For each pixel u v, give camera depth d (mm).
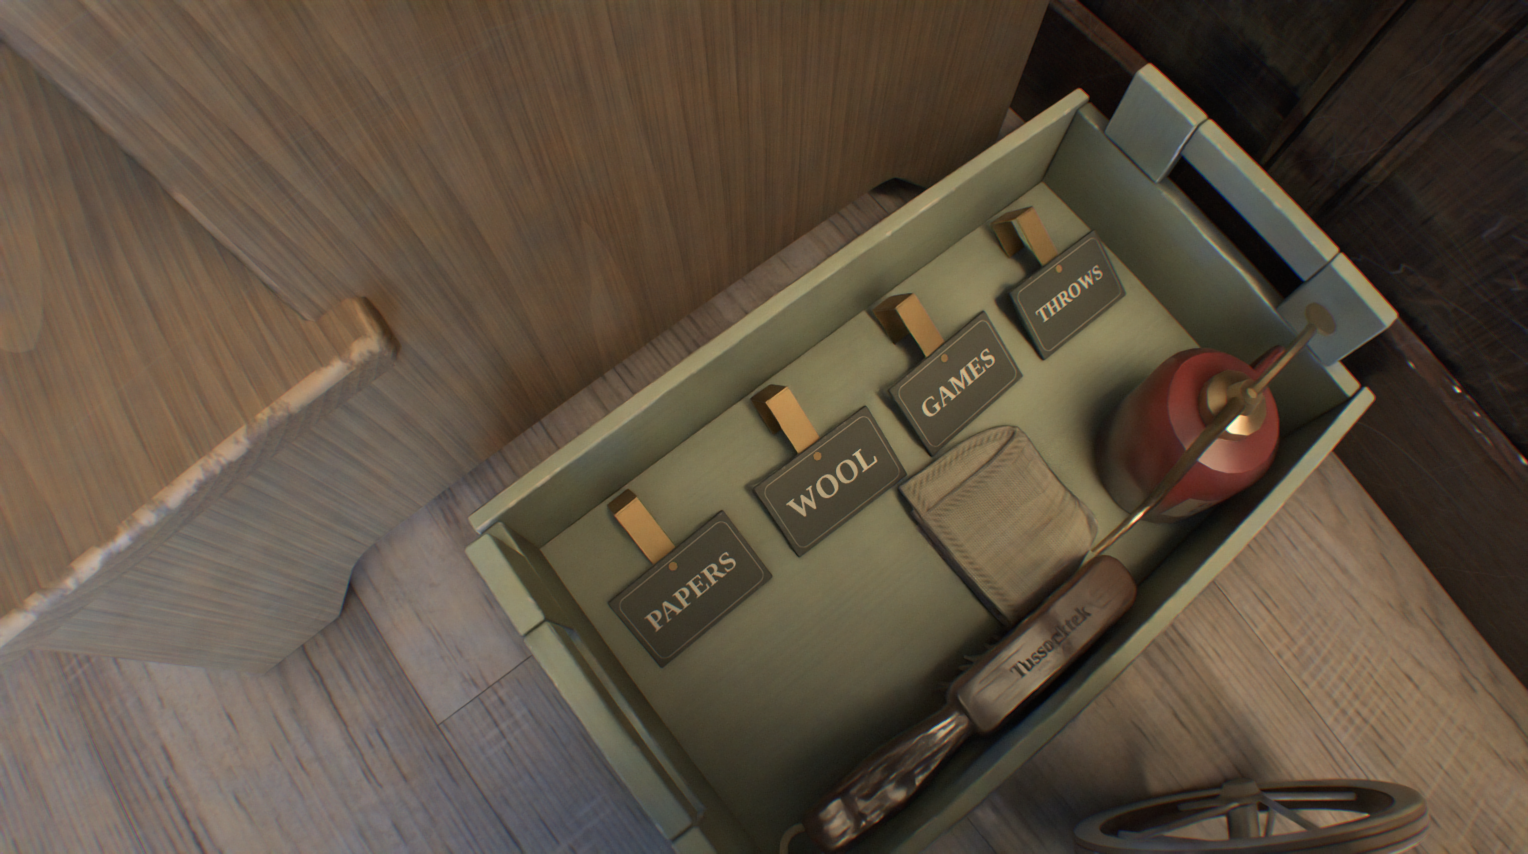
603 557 444
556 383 403
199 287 259
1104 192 470
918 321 452
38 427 244
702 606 428
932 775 363
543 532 432
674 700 422
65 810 409
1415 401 392
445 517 462
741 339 401
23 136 282
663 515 451
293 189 207
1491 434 365
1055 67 482
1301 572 449
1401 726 420
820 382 473
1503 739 416
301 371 249
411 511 405
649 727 358
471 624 445
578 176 288
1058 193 508
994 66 432
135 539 237
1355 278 355
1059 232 503
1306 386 418
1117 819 381
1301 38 340
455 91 219
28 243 266
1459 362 367
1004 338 481
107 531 233
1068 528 425
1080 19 444
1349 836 264
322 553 375
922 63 380
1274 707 426
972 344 460
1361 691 427
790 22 292
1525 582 385
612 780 420
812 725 418
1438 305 360
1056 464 458
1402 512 443
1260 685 430
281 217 211
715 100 303
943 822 334
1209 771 417
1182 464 326
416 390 326
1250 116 395
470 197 259
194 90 164
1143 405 395
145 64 151
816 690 423
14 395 248
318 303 249
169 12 146
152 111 160
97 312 257
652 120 289
